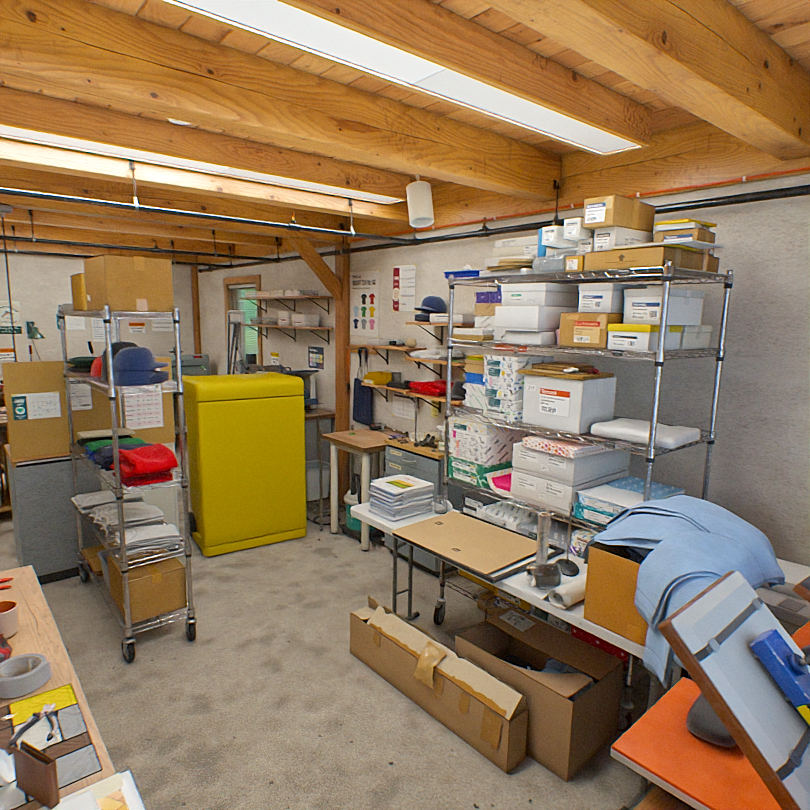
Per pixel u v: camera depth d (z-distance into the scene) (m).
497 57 1.922
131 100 1.902
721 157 2.659
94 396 3.786
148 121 2.807
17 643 1.526
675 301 2.285
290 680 2.825
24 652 1.486
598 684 2.304
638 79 1.664
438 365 4.333
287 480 4.474
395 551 3.244
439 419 4.383
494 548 2.589
